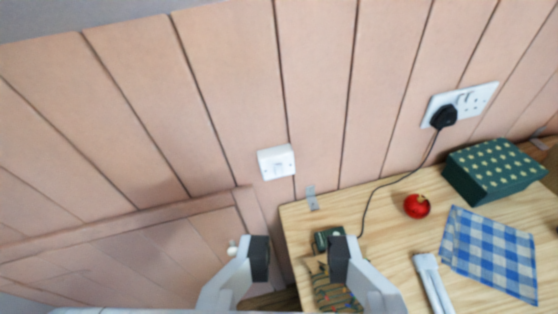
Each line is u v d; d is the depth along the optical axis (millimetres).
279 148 515
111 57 333
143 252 686
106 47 323
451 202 635
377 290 103
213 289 105
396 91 490
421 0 371
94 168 462
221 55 365
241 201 613
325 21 363
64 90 350
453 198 641
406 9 376
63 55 319
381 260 562
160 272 799
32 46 305
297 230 629
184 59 359
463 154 629
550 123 704
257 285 1105
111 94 369
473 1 391
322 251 583
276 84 420
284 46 377
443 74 486
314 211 659
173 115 418
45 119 377
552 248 542
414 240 583
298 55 392
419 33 410
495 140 648
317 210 660
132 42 326
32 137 389
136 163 474
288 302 1197
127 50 332
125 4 276
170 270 804
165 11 307
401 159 667
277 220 752
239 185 591
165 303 1014
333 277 124
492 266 527
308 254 587
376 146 601
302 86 435
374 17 374
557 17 449
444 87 512
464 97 522
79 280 719
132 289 845
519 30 450
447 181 673
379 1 359
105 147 433
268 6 332
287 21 352
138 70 353
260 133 490
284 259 991
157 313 89
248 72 394
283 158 512
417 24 397
